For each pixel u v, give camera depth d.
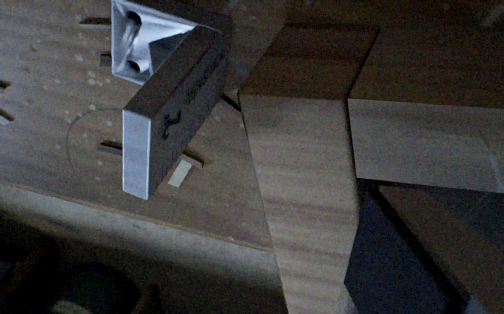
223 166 0.241
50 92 0.248
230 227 0.261
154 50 0.203
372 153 0.166
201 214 0.262
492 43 0.167
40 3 0.222
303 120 0.167
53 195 0.290
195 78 0.186
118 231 1.720
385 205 0.098
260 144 0.177
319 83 0.165
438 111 0.152
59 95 0.248
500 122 0.148
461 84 0.155
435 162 0.161
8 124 0.269
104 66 0.229
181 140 0.194
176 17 0.196
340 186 0.177
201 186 0.252
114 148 0.253
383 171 0.168
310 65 0.172
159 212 0.271
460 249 0.085
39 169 0.281
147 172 0.177
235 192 0.248
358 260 0.103
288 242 0.198
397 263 0.089
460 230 0.091
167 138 0.181
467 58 0.163
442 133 0.155
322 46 0.179
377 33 0.182
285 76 0.170
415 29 0.178
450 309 0.075
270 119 0.171
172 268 1.739
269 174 0.183
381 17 0.183
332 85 0.164
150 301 1.800
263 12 0.195
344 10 0.185
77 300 1.739
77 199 0.285
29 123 0.264
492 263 0.082
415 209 0.096
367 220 0.102
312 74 0.169
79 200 0.285
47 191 0.289
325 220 0.187
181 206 0.263
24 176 0.288
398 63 0.166
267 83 0.169
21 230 1.886
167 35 0.201
